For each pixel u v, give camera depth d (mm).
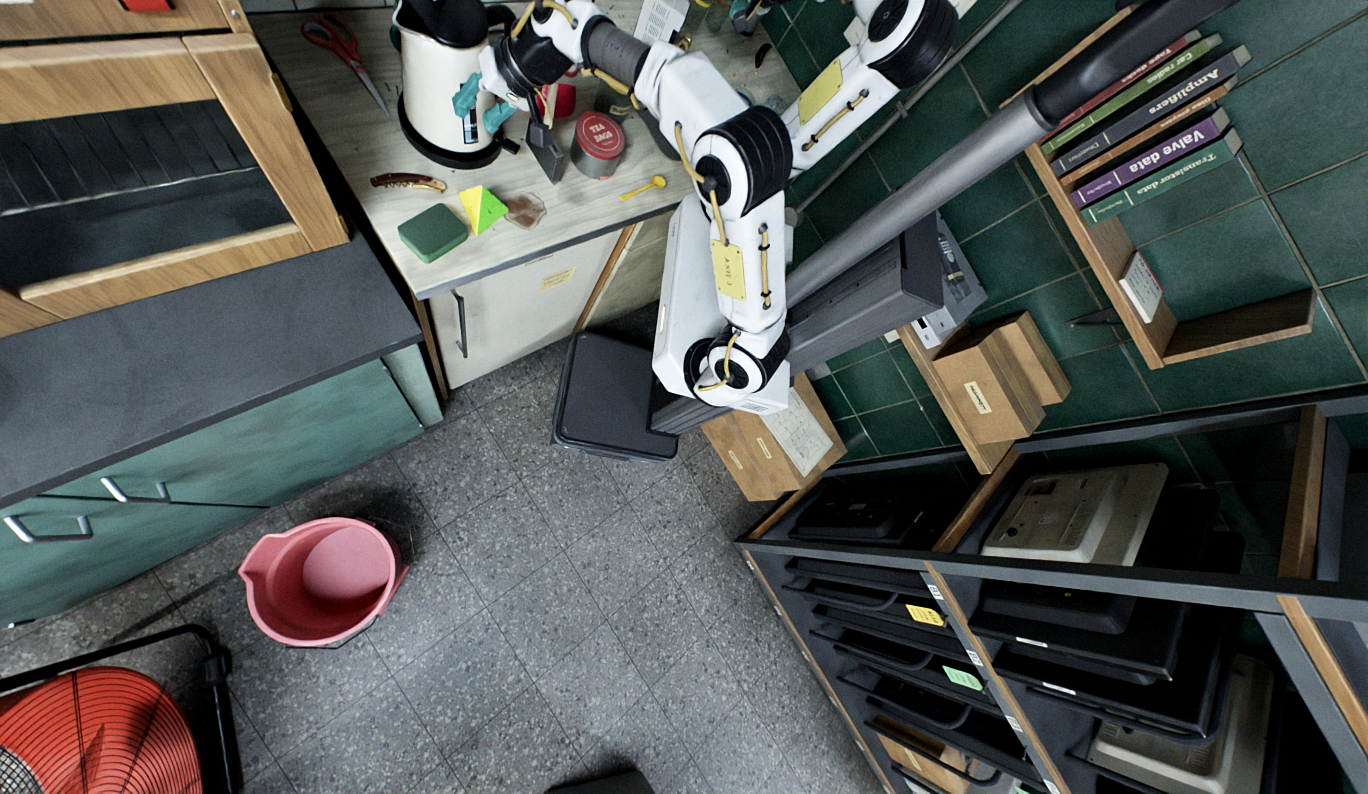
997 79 973
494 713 1356
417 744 1264
